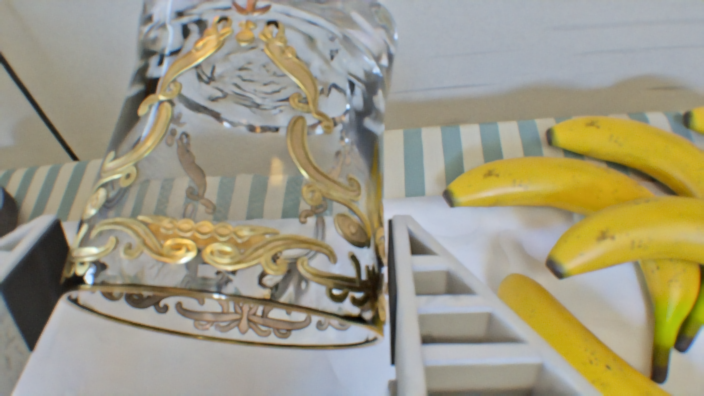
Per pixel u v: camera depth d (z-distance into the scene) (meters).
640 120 0.377
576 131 0.353
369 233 0.130
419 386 0.083
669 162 0.319
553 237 0.333
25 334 0.116
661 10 0.423
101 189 0.121
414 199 0.367
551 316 0.244
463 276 0.109
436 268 0.113
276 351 0.322
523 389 0.093
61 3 0.439
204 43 0.128
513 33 0.457
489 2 0.433
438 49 0.477
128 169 0.118
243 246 0.108
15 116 0.560
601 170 0.319
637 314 0.296
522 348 0.090
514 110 0.535
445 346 0.091
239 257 0.106
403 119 0.553
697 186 0.305
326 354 0.316
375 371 0.305
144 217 0.110
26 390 0.332
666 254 0.266
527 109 0.533
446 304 0.101
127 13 0.450
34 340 0.120
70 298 0.132
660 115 0.377
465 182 0.339
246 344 0.179
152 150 0.118
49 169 0.454
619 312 0.299
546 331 0.239
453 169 0.380
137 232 0.109
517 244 0.335
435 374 0.091
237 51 0.127
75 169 0.447
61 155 0.616
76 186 0.435
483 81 0.505
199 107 0.121
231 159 0.115
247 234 0.109
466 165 0.380
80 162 0.454
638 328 0.291
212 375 0.320
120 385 0.325
